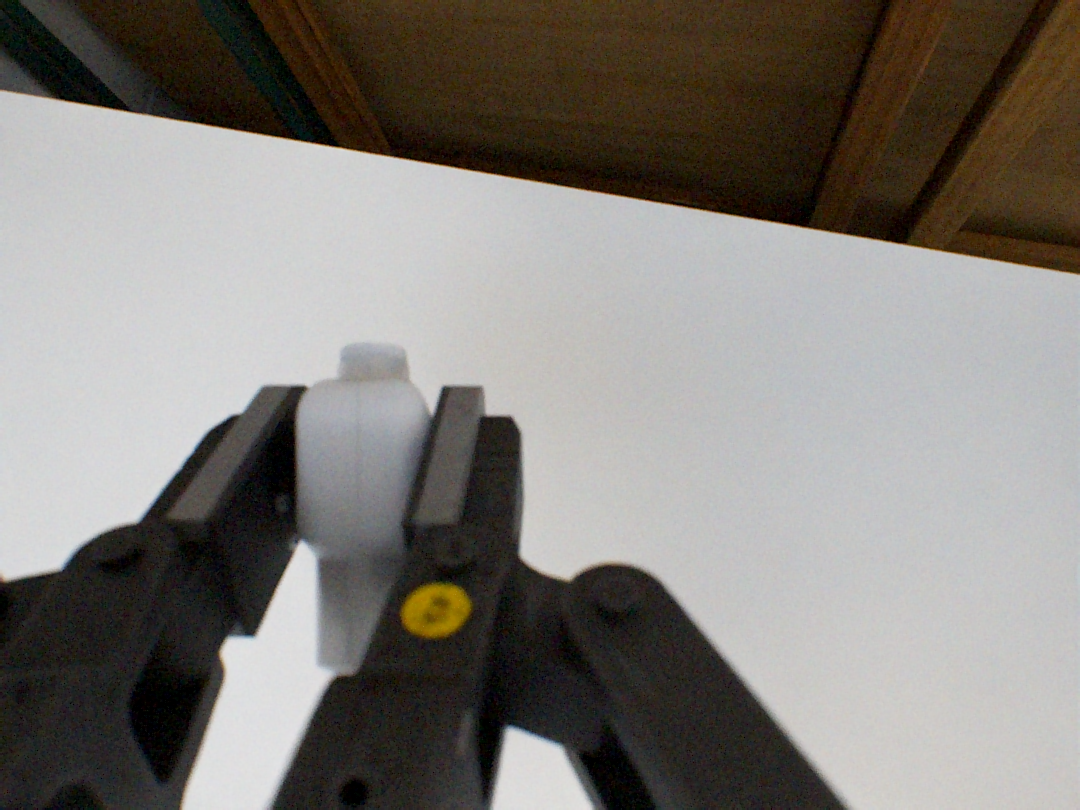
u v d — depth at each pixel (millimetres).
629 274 284
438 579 78
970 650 245
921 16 543
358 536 101
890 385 260
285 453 111
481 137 1026
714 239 279
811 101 777
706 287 277
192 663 88
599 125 922
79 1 951
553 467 281
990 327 255
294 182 319
